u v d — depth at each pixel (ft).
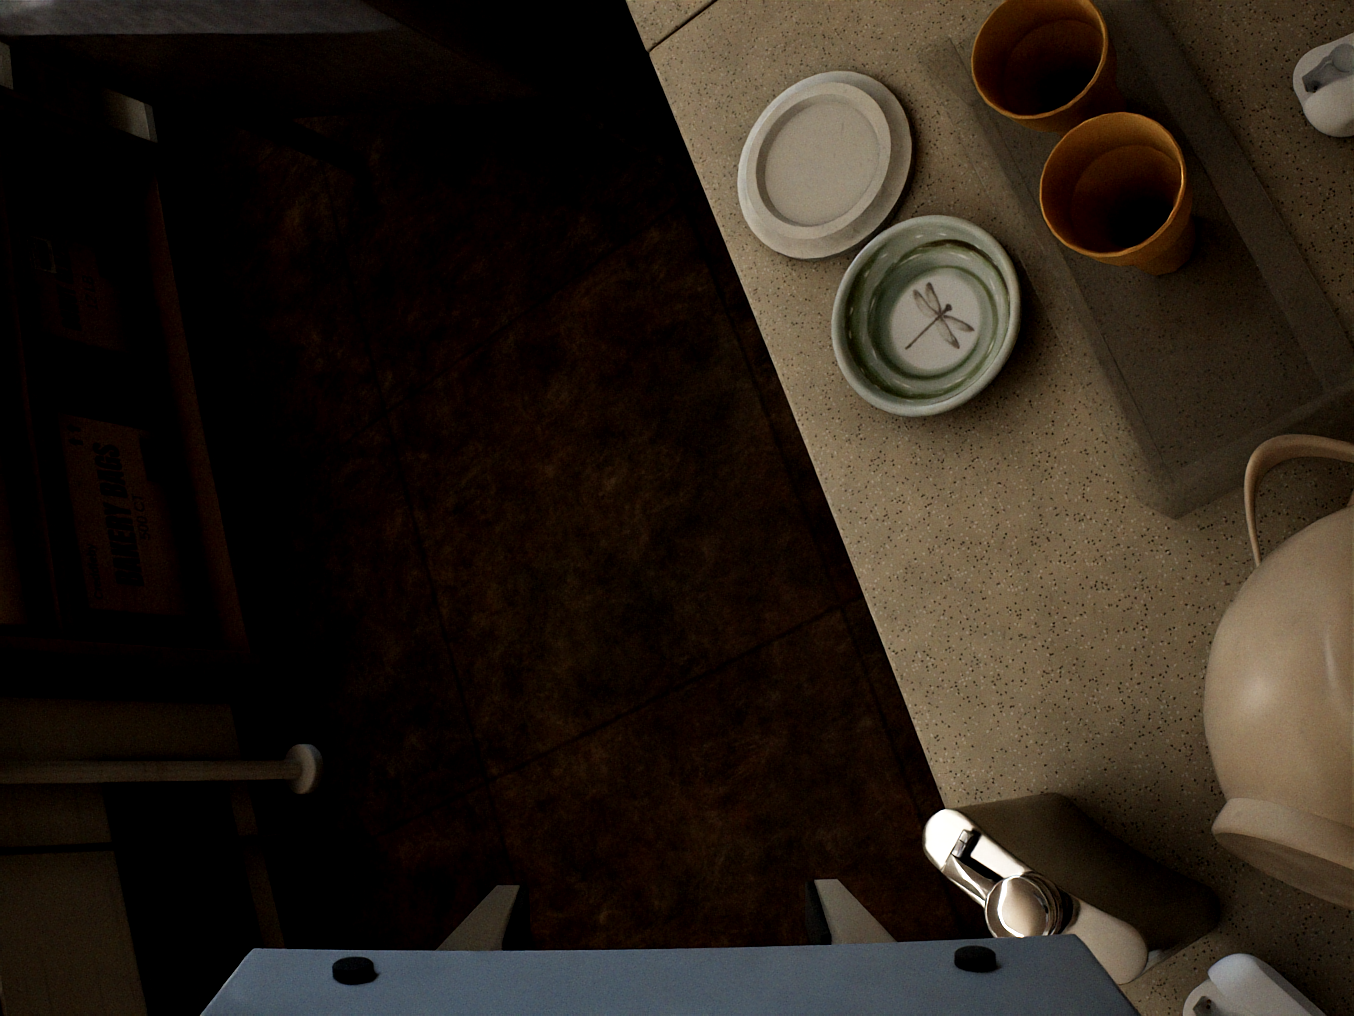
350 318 7.374
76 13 5.212
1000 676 2.020
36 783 5.924
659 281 6.210
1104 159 1.841
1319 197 1.834
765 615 5.672
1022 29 1.913
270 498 7.559
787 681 5.572
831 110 2.289
